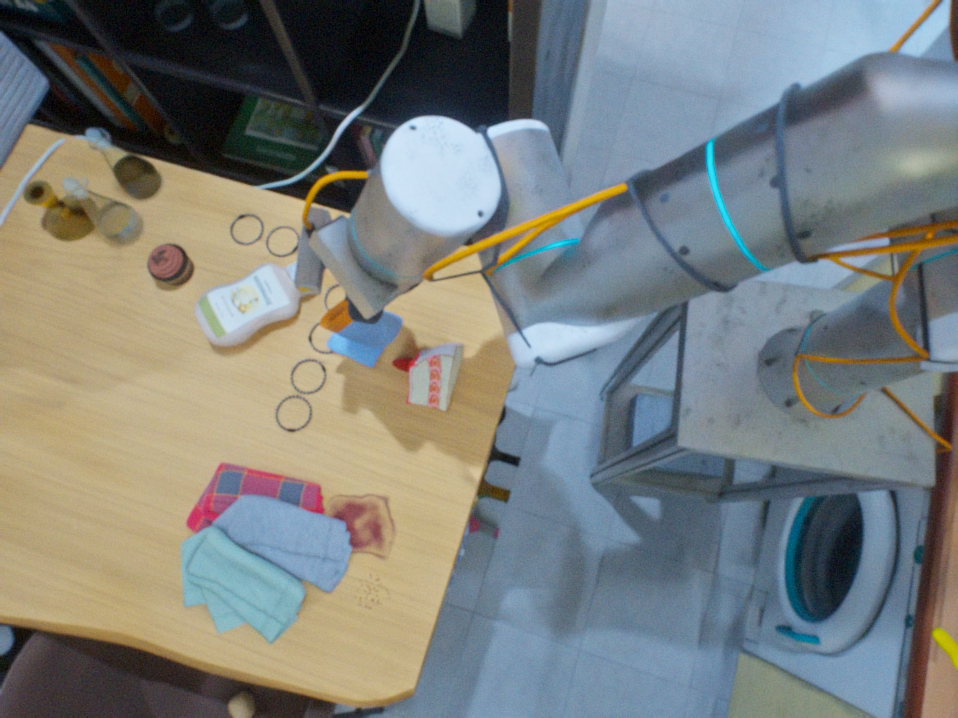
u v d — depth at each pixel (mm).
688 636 1802
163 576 884
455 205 469
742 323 1026
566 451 1953
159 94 1130
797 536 1586
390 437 926
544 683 1781
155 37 1022
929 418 976
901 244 409
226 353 969
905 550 1196
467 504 897
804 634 1332
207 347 973
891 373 757
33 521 910
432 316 975
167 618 869
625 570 1855
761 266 417
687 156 427
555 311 507
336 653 850
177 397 953
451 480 907
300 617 864
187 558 880
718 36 2344
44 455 936
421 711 1772
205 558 848
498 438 1970
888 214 360
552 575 1857
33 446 940
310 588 874
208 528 867
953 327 612
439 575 873
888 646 1163
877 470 957
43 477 927
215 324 916
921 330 650
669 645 1797
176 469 924
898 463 959
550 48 808
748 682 1559
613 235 454
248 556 840
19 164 1071
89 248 1025
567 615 1827
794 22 2349
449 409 935
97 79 1200
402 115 968
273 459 923
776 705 1396
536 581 1854
